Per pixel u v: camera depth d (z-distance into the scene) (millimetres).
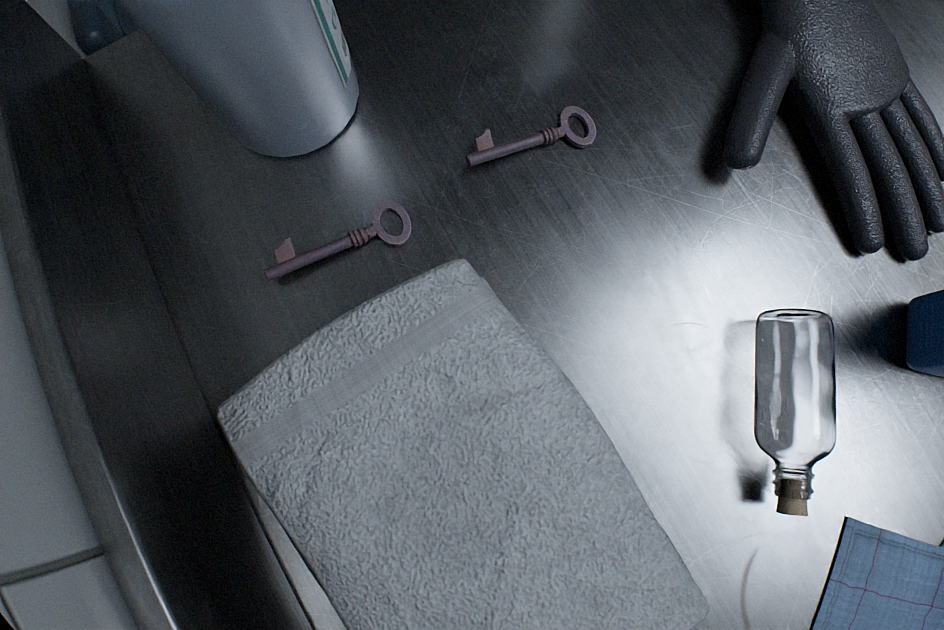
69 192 237
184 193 305
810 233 310
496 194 311
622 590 190
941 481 267
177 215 301
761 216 312
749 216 312
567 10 353
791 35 313
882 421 277
